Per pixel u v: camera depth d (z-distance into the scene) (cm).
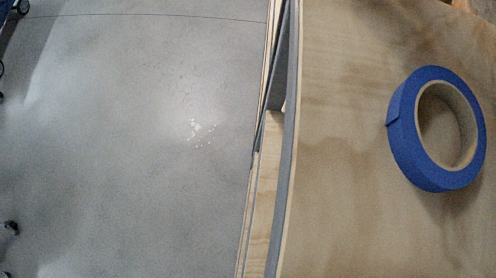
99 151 176.2
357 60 24.0
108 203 164.8
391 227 19.0
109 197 166.0
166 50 198.4
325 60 24.1
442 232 18.3
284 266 18.8
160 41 201.3
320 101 22.9
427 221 18.8
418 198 19.6
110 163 173.3
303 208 20.2
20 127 185.3
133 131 179.6
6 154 178.4
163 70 193.1
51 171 172.8
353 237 19.1
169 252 153.8
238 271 99.4
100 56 200.6
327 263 18.6
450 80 20.3
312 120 22.4
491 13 53.1
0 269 147.5
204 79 189.1
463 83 20.1
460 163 18.8
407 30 25.1
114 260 152.5
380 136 21.6
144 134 178.6
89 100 188.9
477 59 23.7
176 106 183.8
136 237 157.3
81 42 206.7
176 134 177.6
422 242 18.2
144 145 176.2
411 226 18.8
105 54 200.8
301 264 18.7
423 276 17.2
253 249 60.7
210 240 155.5
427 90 21.8
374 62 23.9
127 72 194.3
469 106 19.3
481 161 17.6
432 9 26.1
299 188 20.7
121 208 163.5
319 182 20.7
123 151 175.5
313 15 25.8
